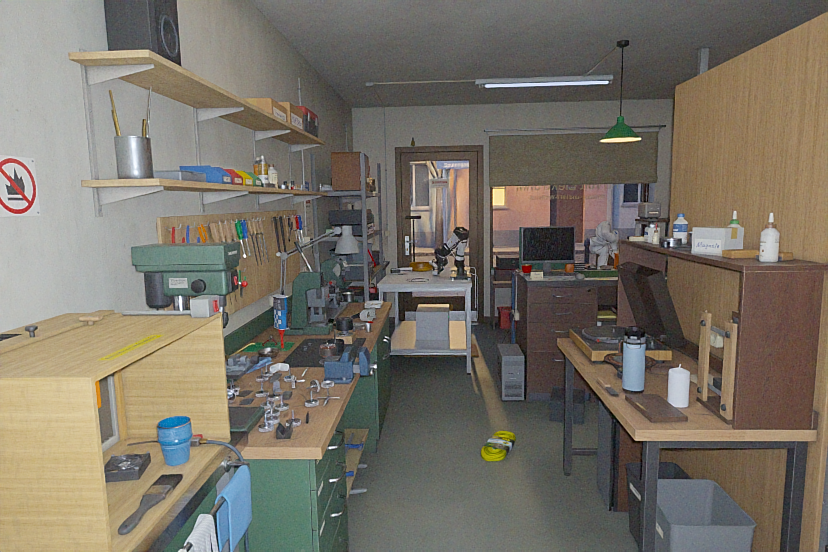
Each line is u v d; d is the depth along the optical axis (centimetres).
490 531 252.6
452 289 472.7
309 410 194.2
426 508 272.6
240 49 291.7
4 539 96.9
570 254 424.3
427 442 347.6
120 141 161.7
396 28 362.8
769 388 173.4
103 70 161.8
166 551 172.4
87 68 162.0
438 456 328.1
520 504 274.6
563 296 393.7
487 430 364.0
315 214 451.9
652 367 237.0
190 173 187.1
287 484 167.3
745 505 216.9
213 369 148.5
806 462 176.7
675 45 416.3
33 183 141.3
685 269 267.5
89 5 165.8
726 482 231.3
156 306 174.7
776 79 193.5
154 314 143.3
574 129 651.6
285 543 170.0
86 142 163.5
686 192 265.4
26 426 93.8
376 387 328.8
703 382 195.8
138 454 135.6
